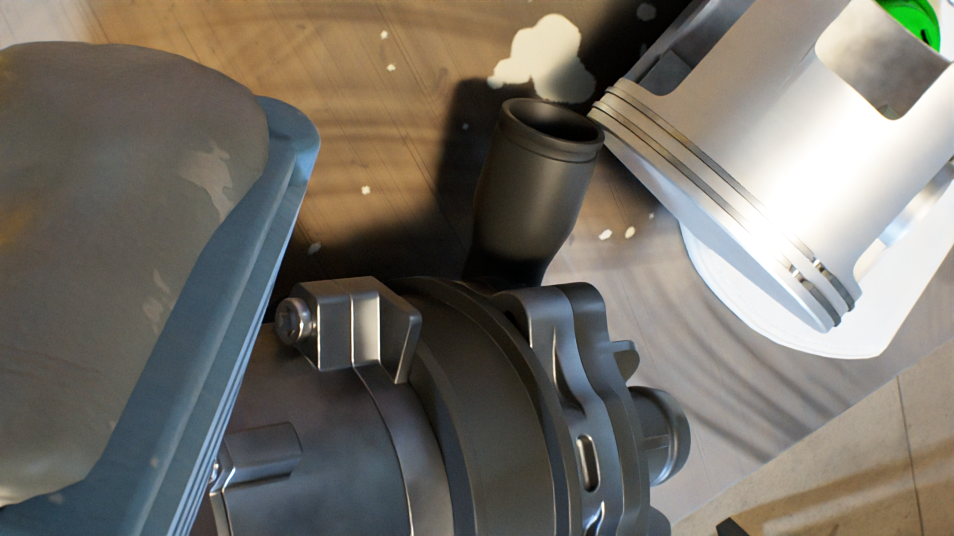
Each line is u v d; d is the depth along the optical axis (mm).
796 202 284
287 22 294
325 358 256
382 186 321
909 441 1919
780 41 286
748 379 402
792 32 286
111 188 51
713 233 296
